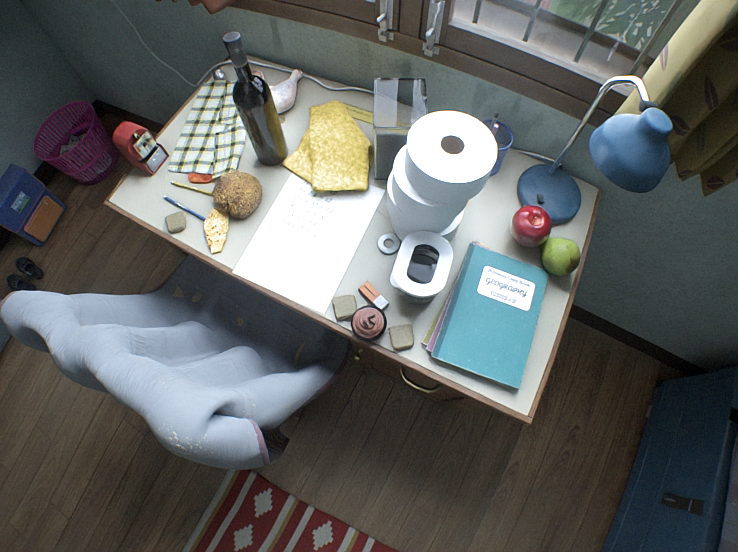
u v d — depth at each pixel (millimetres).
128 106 1717
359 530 1220
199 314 1021
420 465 1295
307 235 789
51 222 1611
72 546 1168
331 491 1269
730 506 764
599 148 487
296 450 1321
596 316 1356
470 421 1345
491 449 1306
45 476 1262
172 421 489
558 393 1368
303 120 899
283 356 972
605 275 1113
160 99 1497
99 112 1883
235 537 1204
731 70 388
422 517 1230
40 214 1534
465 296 716
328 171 813
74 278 1575
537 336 705
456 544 1191
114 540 1185
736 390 907
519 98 741
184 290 1066
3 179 1391
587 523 1189
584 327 1455
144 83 1430
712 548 764
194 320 1017
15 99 1405
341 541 1199
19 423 1336
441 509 1237
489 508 1232
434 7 626
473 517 1223
